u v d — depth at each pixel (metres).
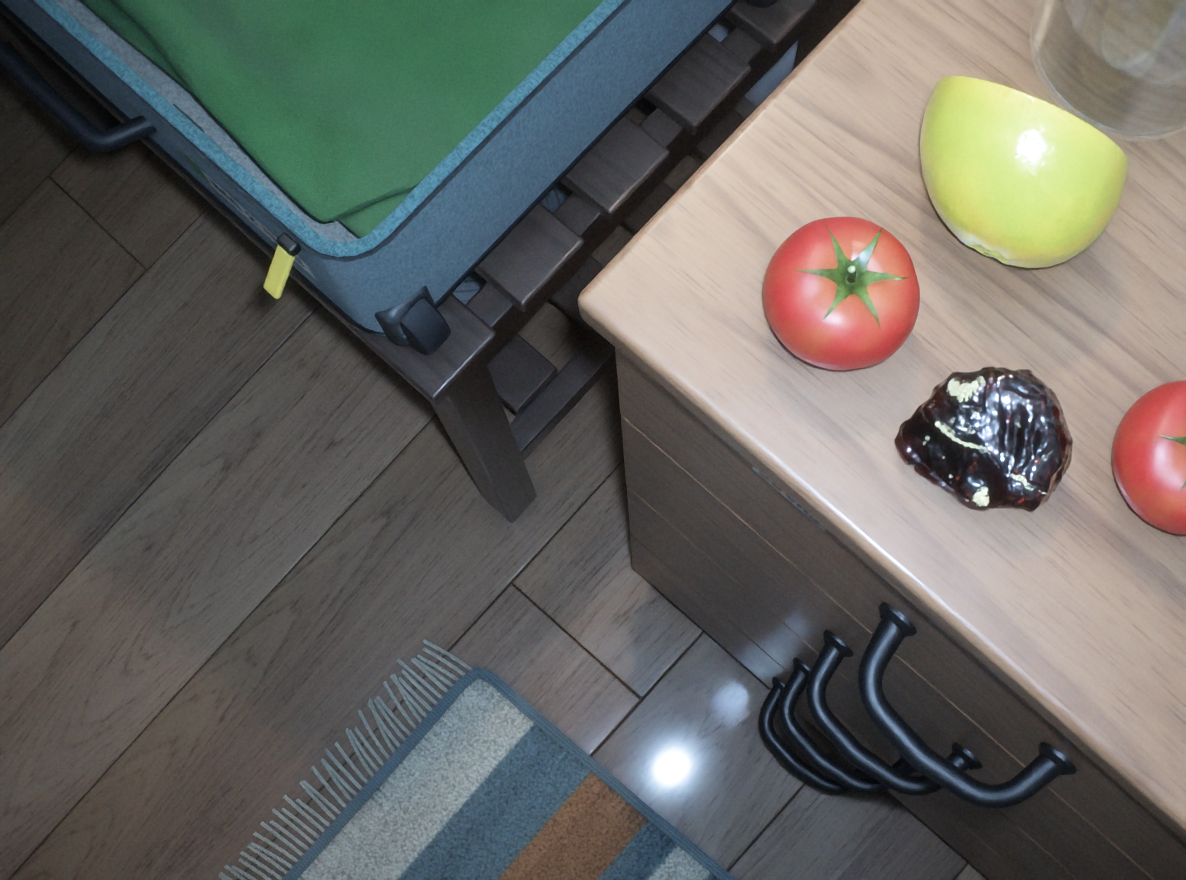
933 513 0.576
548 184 0.924
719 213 0.606
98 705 1.387
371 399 1.445
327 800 1.359
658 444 0.768
